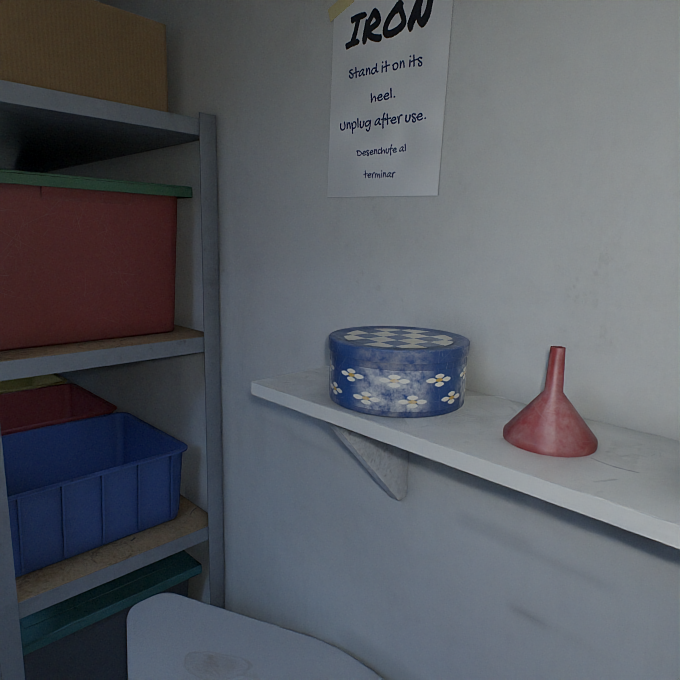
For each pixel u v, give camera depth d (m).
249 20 0.971
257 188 1.011
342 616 0.979
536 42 0.619
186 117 1.030
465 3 0.674
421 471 0.811
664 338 0.561
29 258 0.945
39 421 1.648
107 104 0.927
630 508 0.414
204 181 1.073
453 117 0.705
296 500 1.036
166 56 1.124
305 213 0.926
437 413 0.617
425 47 0.720
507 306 0.682
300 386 0.730
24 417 1.618
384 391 0.605
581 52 0.586
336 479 0.948
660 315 0.561
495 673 0.758
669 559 0.582
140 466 1.141
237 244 1.076
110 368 1.601
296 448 1.018
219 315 1.144
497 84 0.657
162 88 1.127
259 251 1.028
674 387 0.560
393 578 0.878
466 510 0.761
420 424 0.591
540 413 0.531
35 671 1.057
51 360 0.924
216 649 0.931
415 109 0.742
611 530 0.622
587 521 0.641
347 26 0.810
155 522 1.199
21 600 0.952
